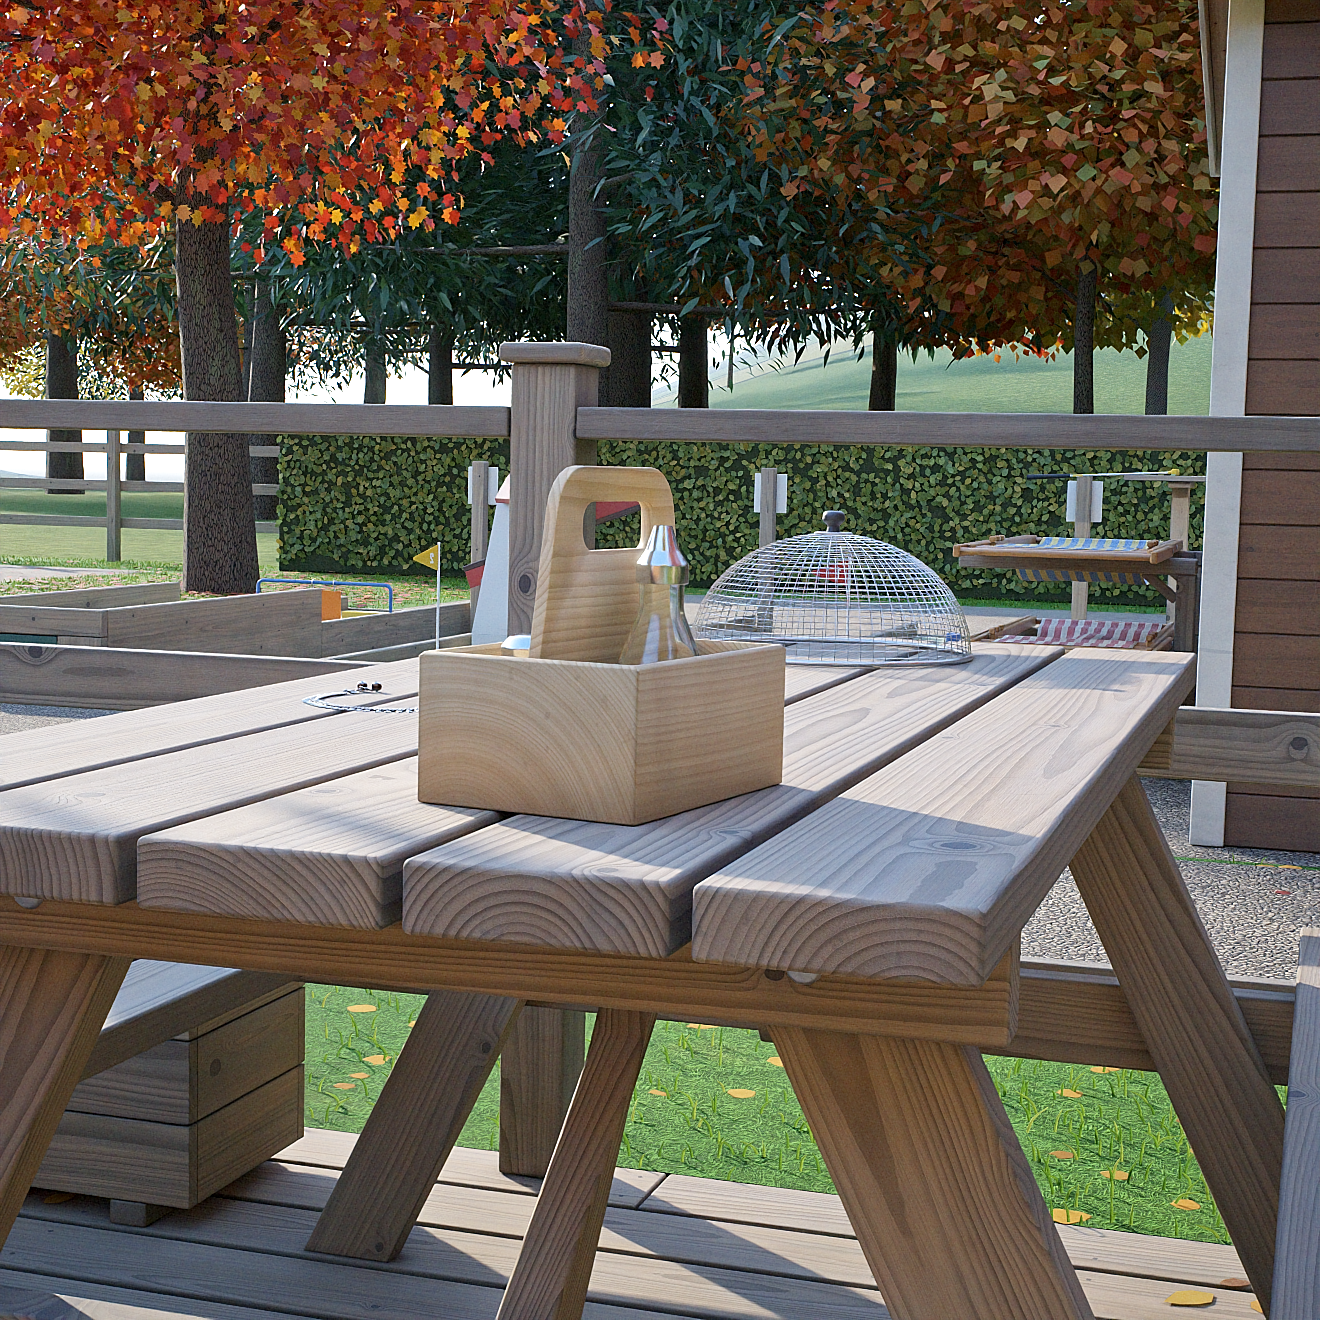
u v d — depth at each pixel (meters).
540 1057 2.747
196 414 2.818
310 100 13.467
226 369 14.431
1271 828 5.374
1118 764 1.504
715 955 0.970
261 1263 2.452
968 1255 1.152
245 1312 2.311
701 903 0.970
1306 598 5.301
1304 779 2.455
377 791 1.222
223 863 1.045
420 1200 2.447
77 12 12.431
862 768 1.375
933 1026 1.108
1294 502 5.290
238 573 14.559
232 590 14.546
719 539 16.576
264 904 1.039
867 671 2.075
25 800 1.162
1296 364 5.261
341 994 3.703
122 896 1.070
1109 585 15.685
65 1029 1.316
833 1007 1.124
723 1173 2.806
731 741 1.219
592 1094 1.410
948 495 16.025
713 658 1.192
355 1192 2.464
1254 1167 2.148
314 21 16.099
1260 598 5.334
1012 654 2.271
